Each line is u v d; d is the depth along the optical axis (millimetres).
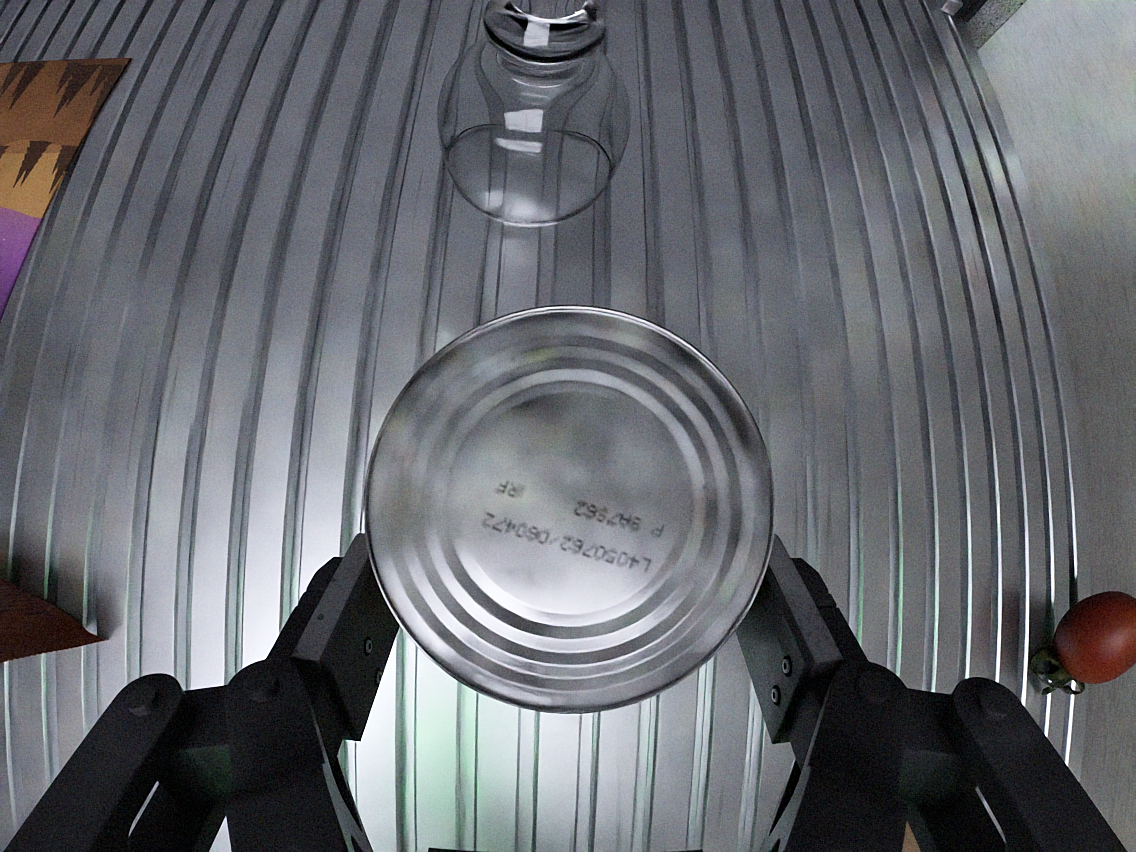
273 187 286
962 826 60
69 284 262
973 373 318
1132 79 416
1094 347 523
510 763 247
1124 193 458
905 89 363
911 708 67
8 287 254
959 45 396
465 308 285
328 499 260
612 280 297
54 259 263
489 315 298
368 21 316
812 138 341
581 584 92
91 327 266
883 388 316
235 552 256
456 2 326
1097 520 511
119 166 278
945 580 289
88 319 263
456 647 90
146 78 291
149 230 275
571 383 101
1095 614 247
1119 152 455
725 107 346
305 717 64
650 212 322
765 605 92
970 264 336
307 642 78
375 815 234
